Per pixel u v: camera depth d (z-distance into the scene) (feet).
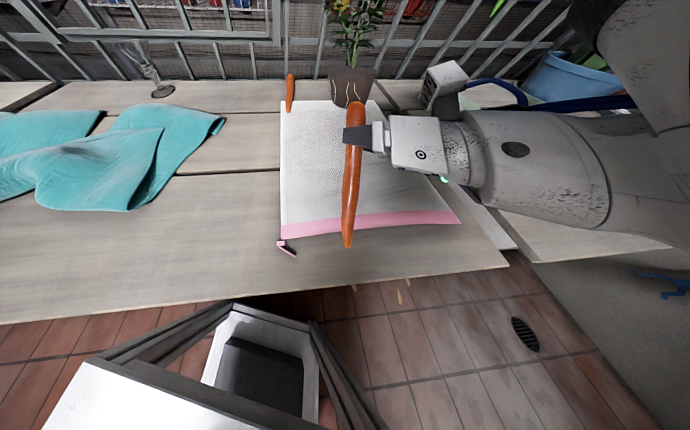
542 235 0.808
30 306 0.582
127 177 0.862
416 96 1.666
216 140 1.154
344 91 1.270
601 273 2.219
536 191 0.356
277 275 0.666
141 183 0.901
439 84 0.517
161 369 0.701
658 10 0.250
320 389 1.944
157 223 0.780
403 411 1.867
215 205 0.847
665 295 1.770
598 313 2.242
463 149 0.453
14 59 8.315
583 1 0.331
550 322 2.395
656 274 1.813
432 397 1.935
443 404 1.907
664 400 1.856
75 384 0.599
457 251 0.748
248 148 1.116
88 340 2.125
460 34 9.383
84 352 2.063
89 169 0.872
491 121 0.436
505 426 1.828
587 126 0.357
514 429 1.818
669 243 0.308
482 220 0.902
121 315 2.284
